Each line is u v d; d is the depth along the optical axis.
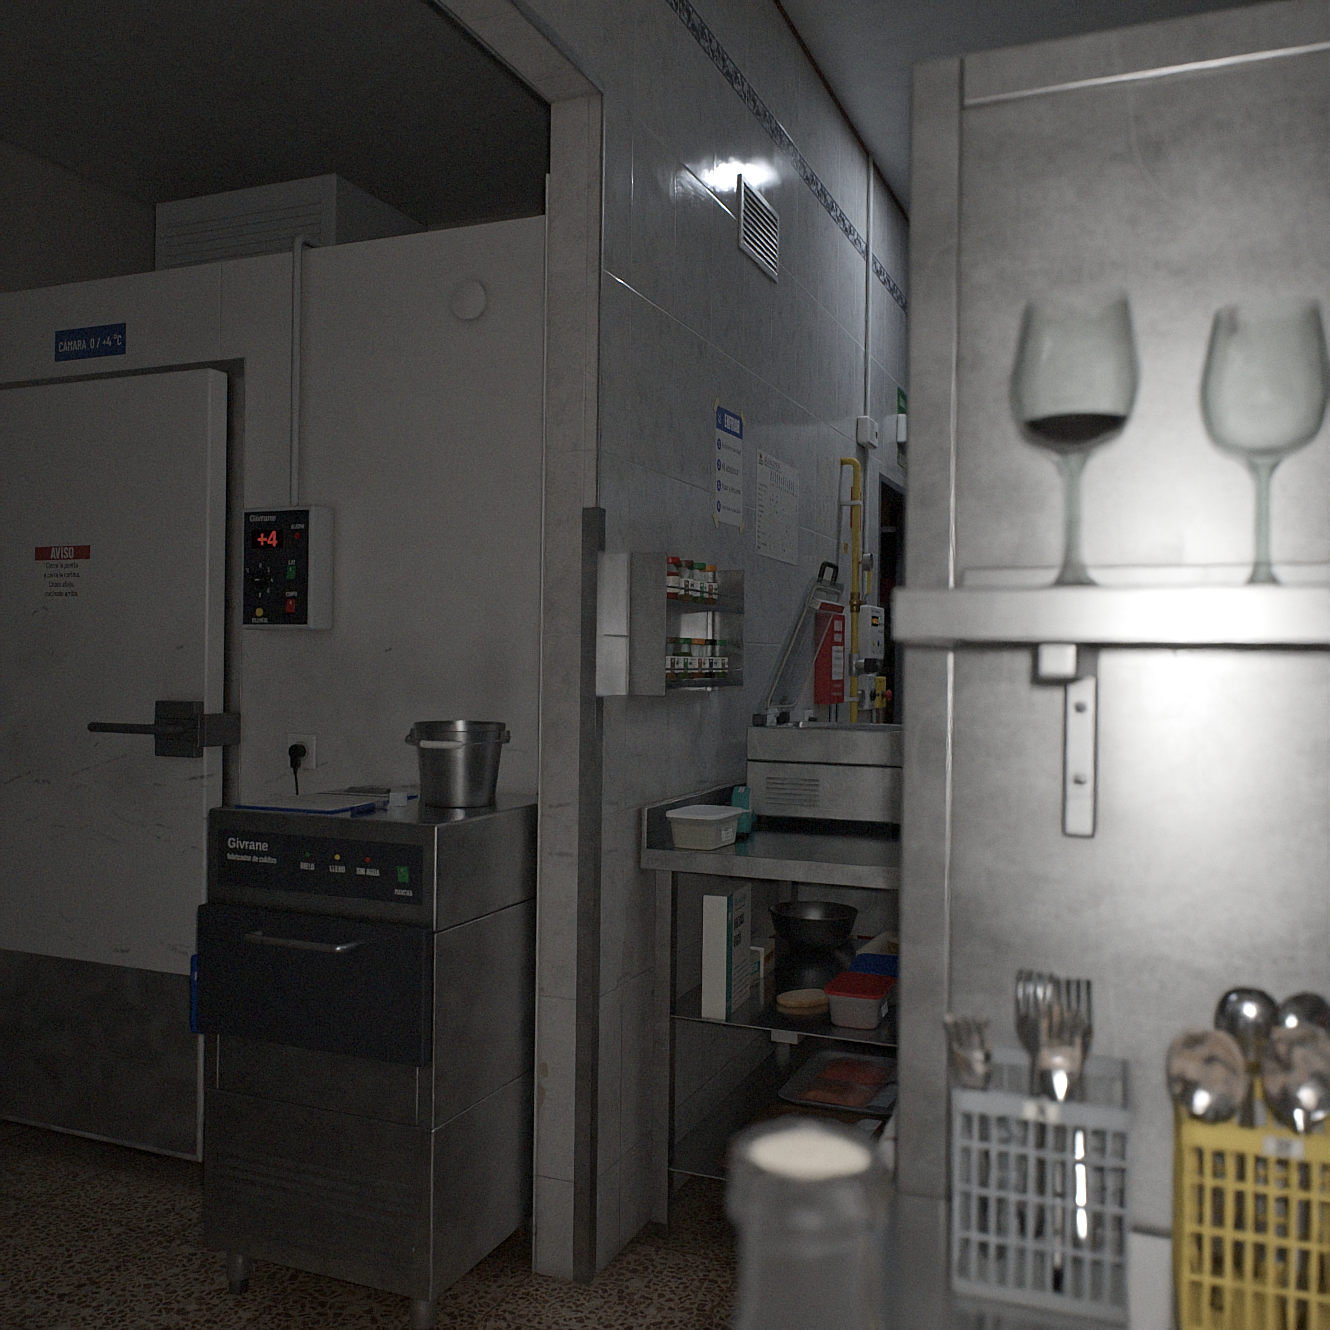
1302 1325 0.753
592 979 2.538
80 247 4.982
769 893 3.649
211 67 4.060
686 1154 2.816
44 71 4.101
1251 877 0.884
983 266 0.958
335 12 3.704
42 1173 3.046
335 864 2.348
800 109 3.844
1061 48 0.930
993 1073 0.953
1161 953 0.907
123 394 3.194
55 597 3.284
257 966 2.383
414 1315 2.309
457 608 2.899
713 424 3.161
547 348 2.581
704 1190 2.999
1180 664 0.902
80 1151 3.184
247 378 3.141
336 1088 2.347
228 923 2.411
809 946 3.325
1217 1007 0.845
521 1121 2.570
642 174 2.725
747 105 3.376
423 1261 2.271
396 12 3.699
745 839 2.891
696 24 3.015
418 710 2.940
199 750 3.072
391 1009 2.264
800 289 3.868
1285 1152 0.741
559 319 2.573
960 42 3.835
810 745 3.124
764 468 3.551
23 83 4.189
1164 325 0.907
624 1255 2.666
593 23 2.490
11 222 4.686
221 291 3.175
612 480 2.601
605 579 2.575
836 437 4.298
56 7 3.693
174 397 3.128
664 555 2.661
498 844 2.468
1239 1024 0.831
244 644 3.142
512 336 2.844
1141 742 0.913
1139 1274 0.843
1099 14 3.659
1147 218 0.912
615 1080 2.653
